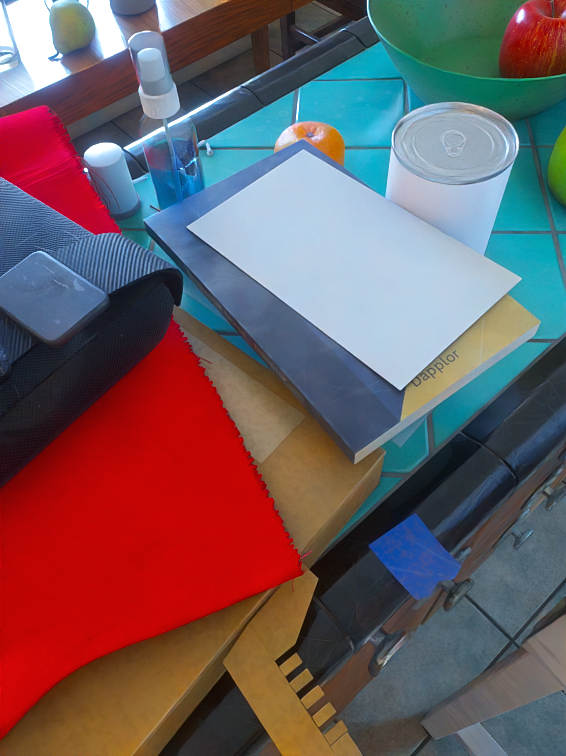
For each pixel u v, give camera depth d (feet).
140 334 1.149
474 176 1.264
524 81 1.595
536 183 1.761
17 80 3.182
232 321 1.228
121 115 7.179
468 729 2.998
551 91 1.668
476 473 1.259
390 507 1.242
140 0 3.438
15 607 0.983
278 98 2.063
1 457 1.018
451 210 1.313
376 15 1.872
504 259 1.607
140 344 1.162
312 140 1.680
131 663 0.961
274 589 1.031
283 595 1.017
